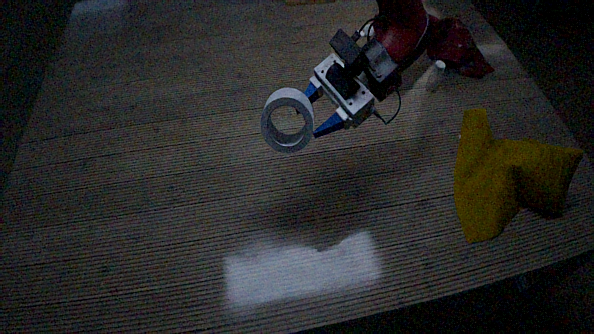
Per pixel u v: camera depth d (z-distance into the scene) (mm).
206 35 1198
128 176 857
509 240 783
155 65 1102
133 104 1000
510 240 783
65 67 1096
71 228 769
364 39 1208
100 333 644
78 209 798
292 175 872
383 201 836
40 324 643
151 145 915
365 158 909
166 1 1326
